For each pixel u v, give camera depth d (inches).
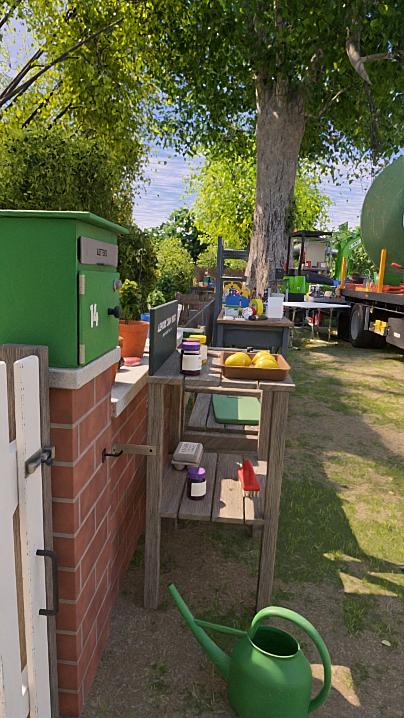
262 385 51.04
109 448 49.03
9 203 214.06
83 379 36.72
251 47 508.65
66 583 39.86
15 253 34.93
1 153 218.00
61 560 39.48
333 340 337.89
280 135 553.12
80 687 42.64
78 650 41.51
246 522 54.72
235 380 51.99
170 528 76.27
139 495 71.94
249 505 57.93
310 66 524.09
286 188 570.10
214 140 705.73
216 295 132.62
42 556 35.97
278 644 46.52
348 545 73.17
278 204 571.64
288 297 437.97
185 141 757.90
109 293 42.83
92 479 43.35
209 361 62.99
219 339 127.92
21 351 33.75
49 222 34.28
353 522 80.30
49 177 225.71
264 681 41.50
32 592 34.32
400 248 300.63
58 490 38.26
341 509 85.56
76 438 38.12
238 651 44.16
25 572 33.73
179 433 73.60
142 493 74.48
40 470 34.78
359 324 292.04
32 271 35.07
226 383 51.36
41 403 34.42
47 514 36.60
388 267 303.50
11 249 34.90
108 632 52.83
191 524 78.16
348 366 234.12
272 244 576.58
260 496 60.47
